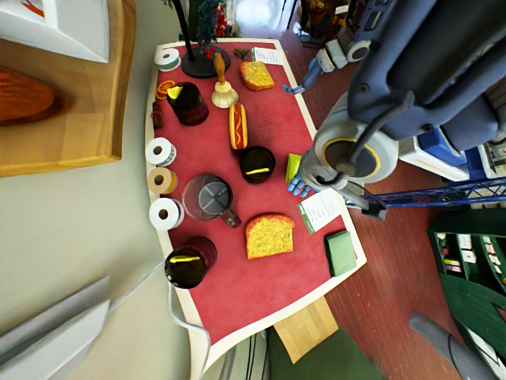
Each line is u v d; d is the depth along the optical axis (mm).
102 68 110
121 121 113
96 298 134
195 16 236
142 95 315
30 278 118
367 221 1319
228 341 224
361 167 107
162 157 277
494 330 1075
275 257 334
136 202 230
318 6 1232
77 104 95
